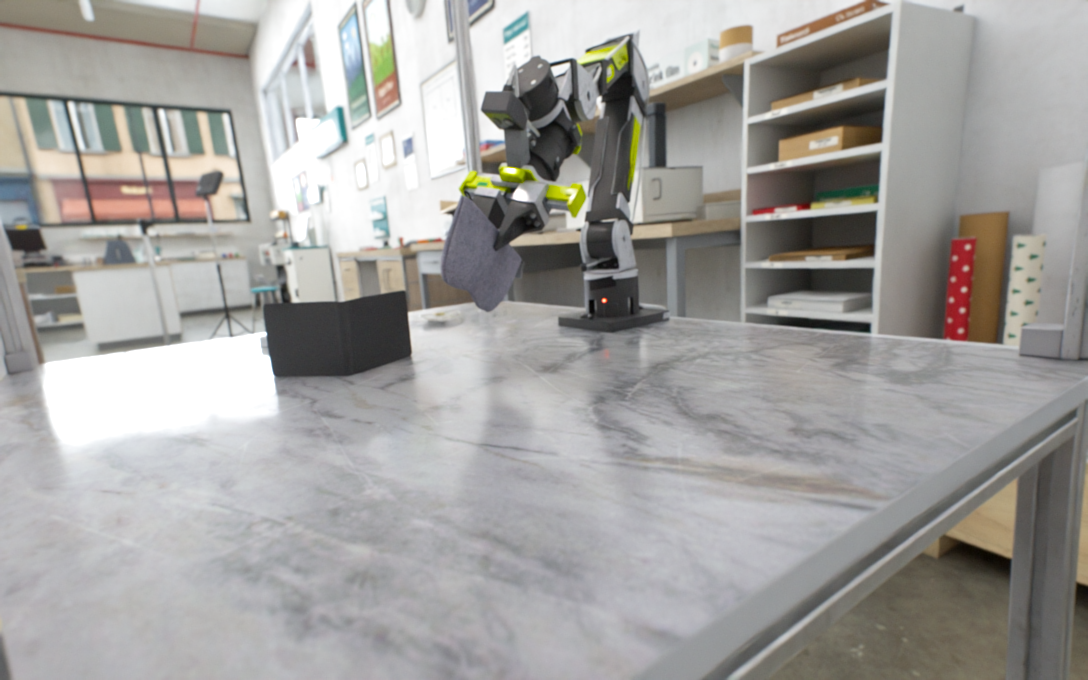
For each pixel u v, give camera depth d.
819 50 1.659
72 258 9.471
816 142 1.595
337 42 6.114
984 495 0.434
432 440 0.469
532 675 0.214
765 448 0.402
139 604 0.283
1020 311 1.394
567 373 0.656
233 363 0.884
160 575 0.306
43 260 8.888
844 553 0.297
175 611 0.274
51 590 0.304
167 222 10.207
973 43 1.593
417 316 1.285
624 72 0.971
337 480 0.405
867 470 0.359
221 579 0.296
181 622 0.265
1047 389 0.485
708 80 1.999
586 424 0.478
